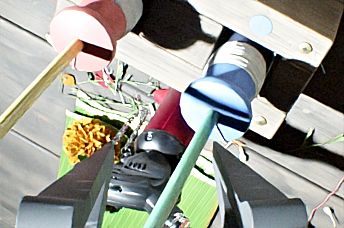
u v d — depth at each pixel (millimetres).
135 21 354
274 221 191
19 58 527
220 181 247
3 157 635
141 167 384
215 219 561
